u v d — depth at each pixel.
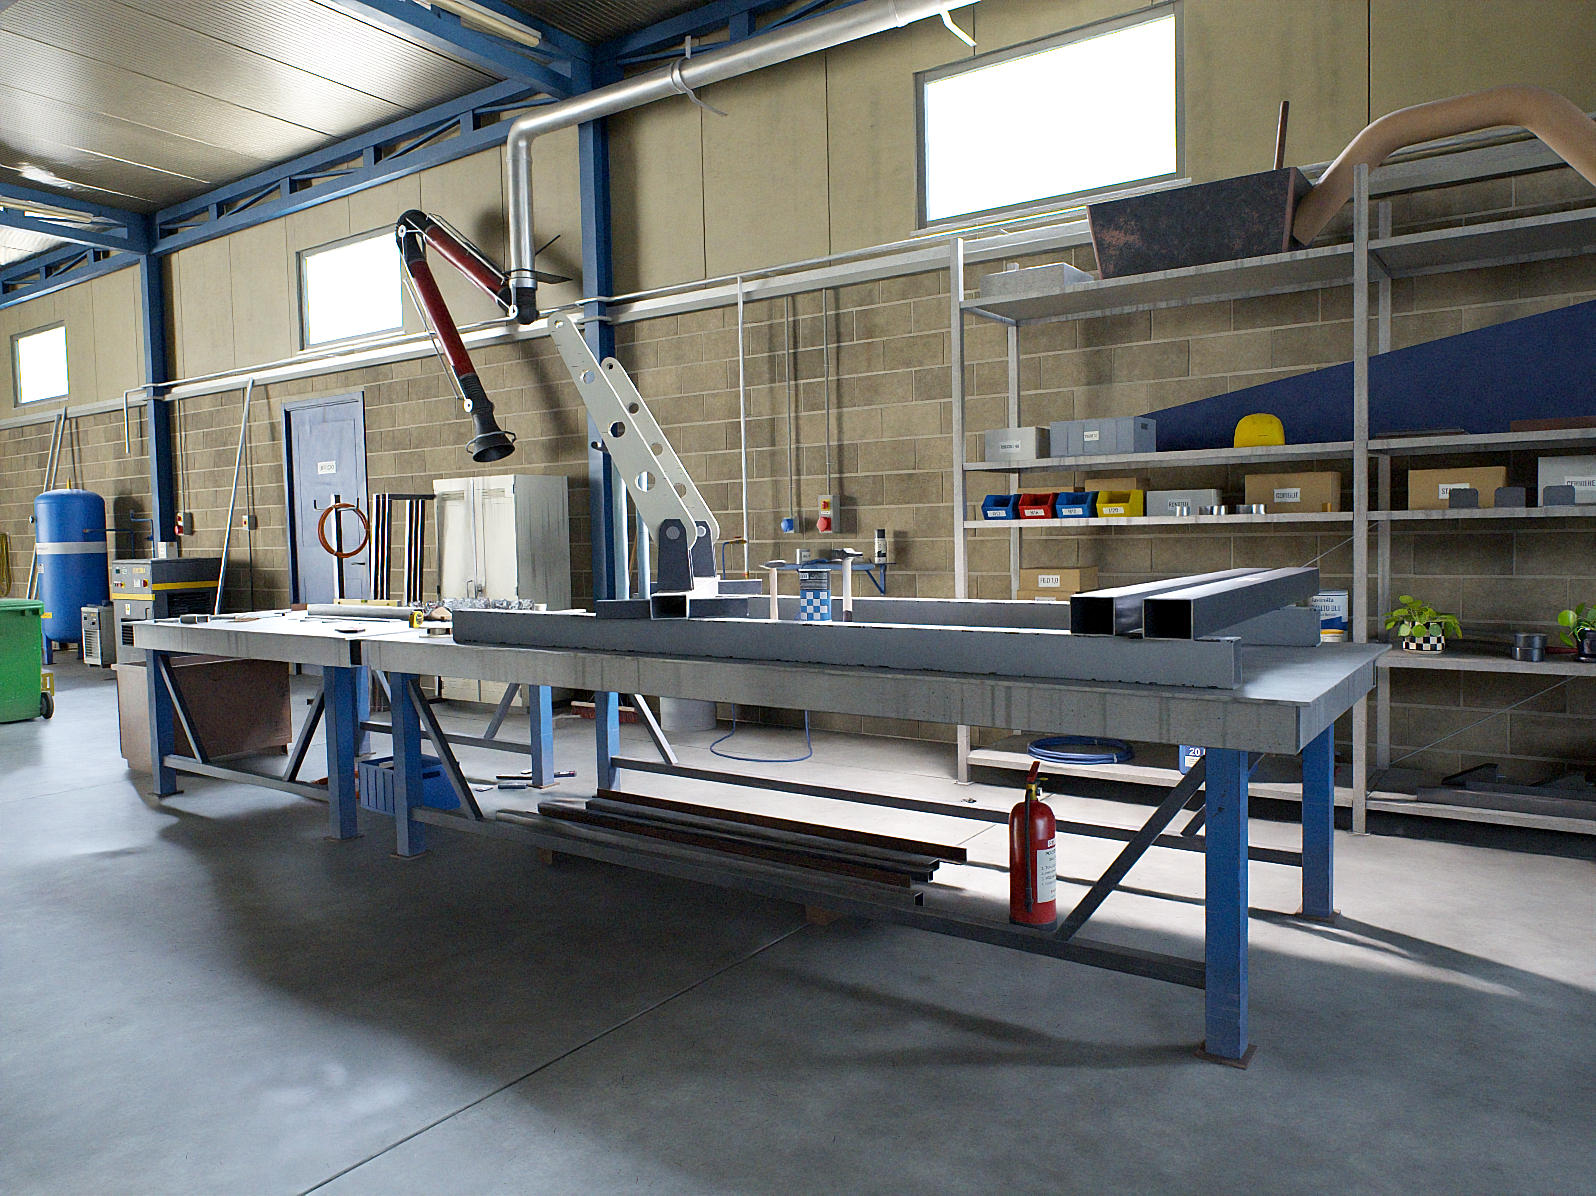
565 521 8.182
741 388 7.126
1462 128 4.331
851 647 3.253
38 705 8.139
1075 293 5.238
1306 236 4.666
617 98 7.213
